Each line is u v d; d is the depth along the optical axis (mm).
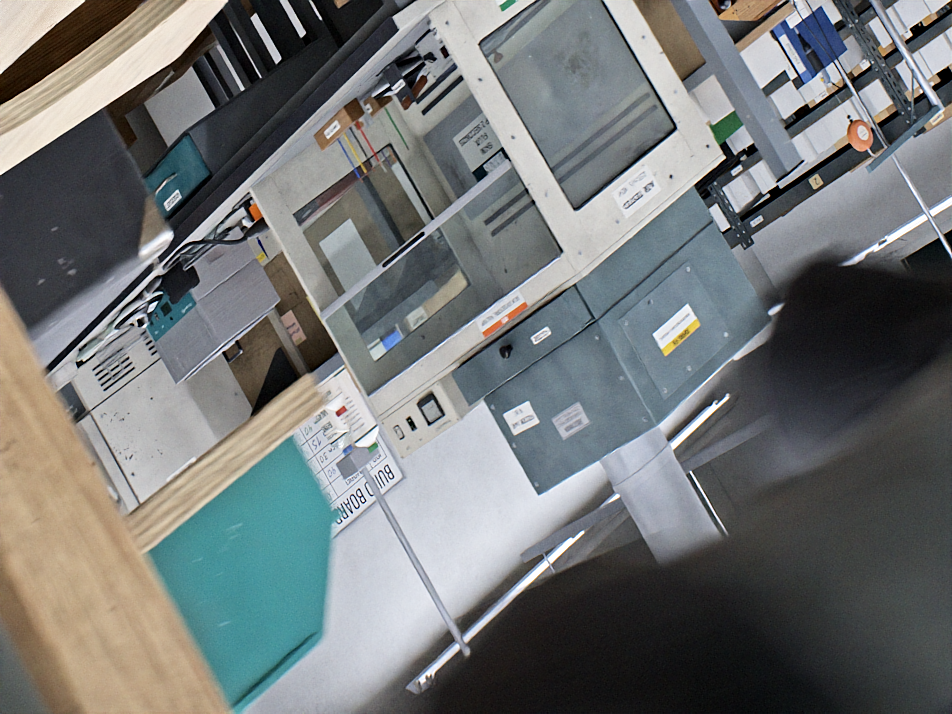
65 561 1137
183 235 6337
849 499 148
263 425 1252
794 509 150
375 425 7334
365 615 12212
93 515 1152
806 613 142
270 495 1286
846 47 10086
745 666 136
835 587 143
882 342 244
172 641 1147
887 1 10093
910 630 140
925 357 240
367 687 12077
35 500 1141
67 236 2087
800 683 136
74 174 2111
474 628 151
